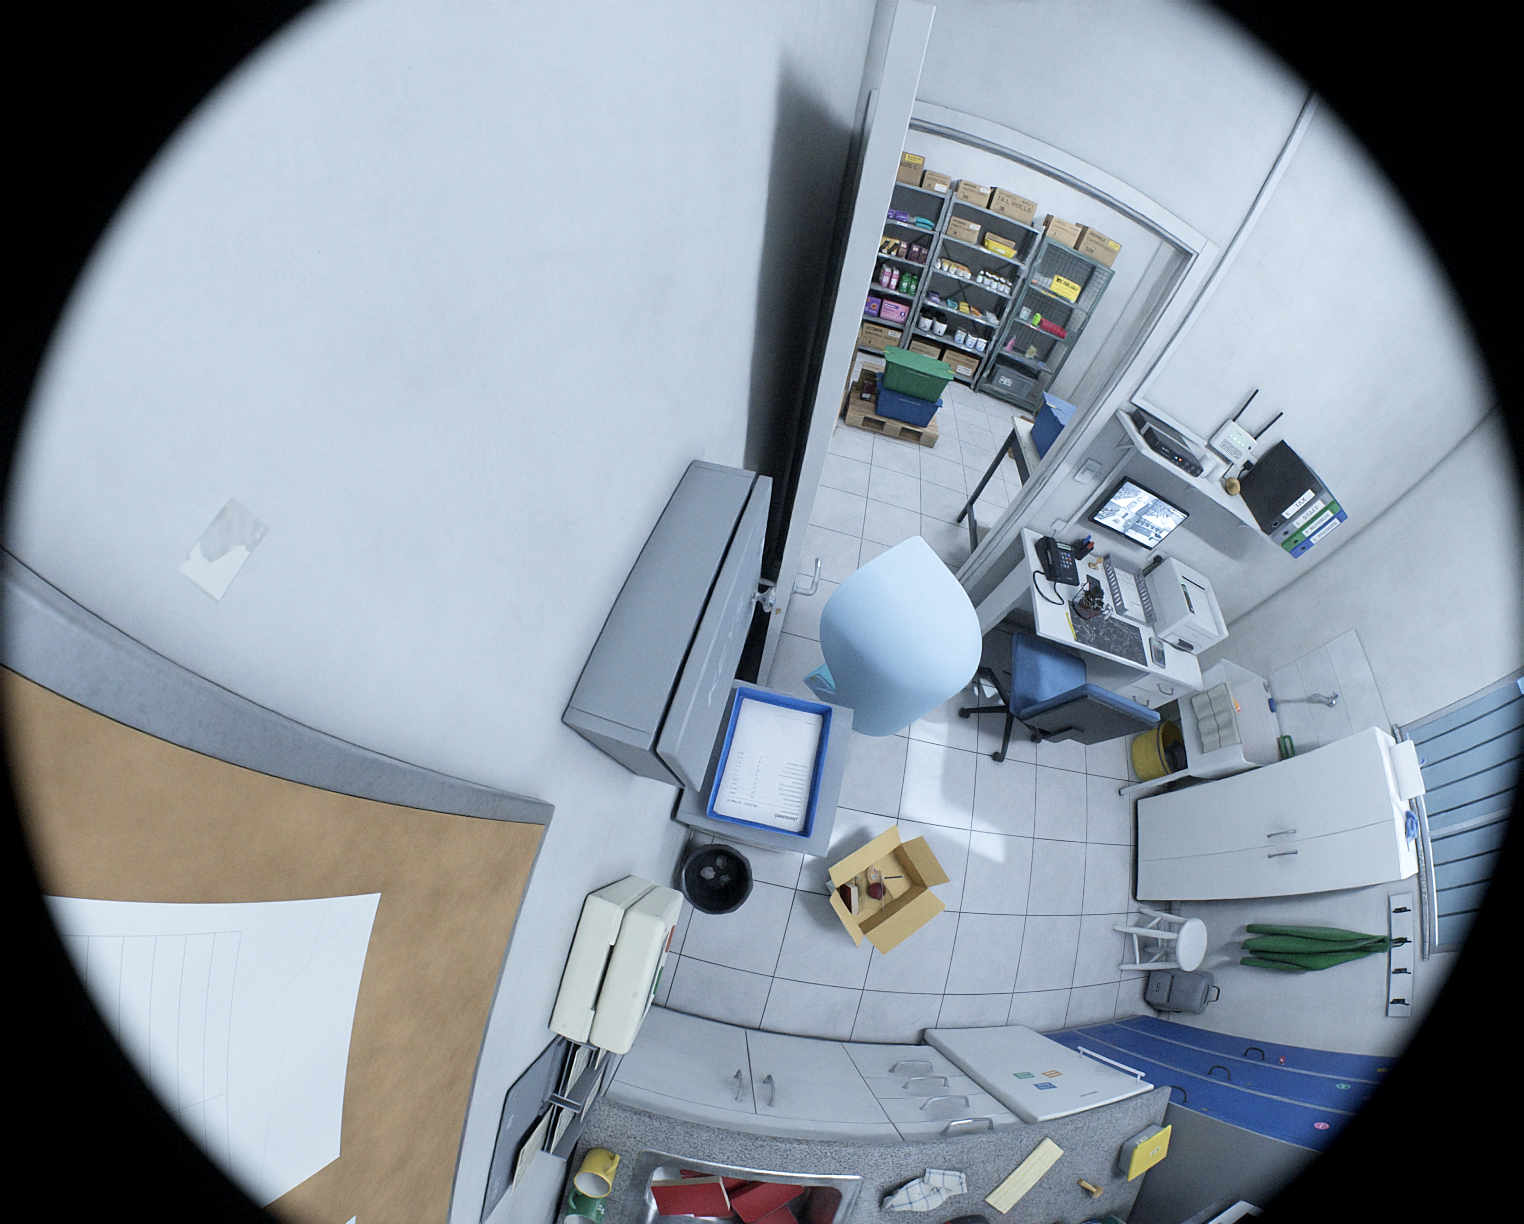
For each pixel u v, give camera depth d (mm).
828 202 673
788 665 2056
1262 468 875
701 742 397
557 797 289
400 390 89
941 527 2664
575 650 275
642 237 175
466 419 123
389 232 57
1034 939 1429
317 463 70
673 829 1026
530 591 204
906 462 2989
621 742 273
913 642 1030
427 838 126
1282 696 1174
